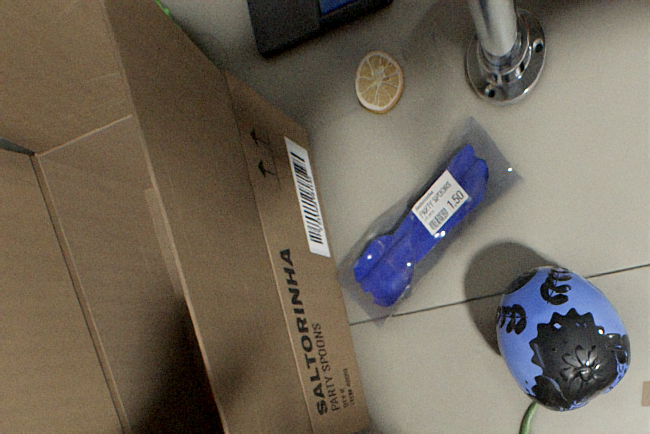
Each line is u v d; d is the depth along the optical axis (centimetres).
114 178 42.3
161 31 24.1
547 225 36.6
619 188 34.5
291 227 36.1
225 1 39.1
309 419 35.7
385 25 36.1
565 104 34.1
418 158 38.0
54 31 26.1
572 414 39.9
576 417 39.9
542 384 29.2
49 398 36.4
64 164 38.4
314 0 35.7
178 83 24.9
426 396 43.3
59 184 38.0
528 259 37.6
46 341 36.4
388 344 43.0
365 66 37.1
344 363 41.9
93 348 39.3
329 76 38.3
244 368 27.0
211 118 27.9
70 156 37.4
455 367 41.8
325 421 37.7
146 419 43.2
